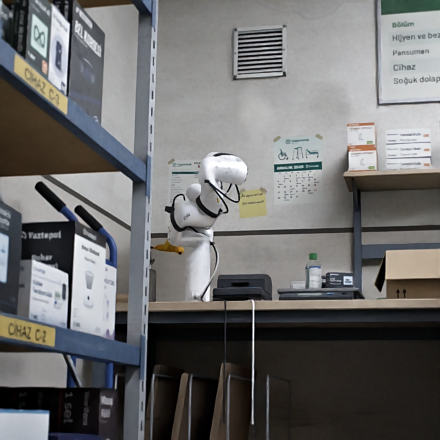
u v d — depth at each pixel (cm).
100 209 363.2
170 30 431.7
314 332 381.6
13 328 171.4
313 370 384.3
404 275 321.0
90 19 229.4
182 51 428.1
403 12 407.0
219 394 327.7
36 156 242.4
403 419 372.3
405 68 401.5
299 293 334.6
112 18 384.5
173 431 328.6
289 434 370.5
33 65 190.2
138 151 256.4
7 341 169.5
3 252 177.7
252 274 378.5
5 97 197.8
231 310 326.2
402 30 405.4
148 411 343.0
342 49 410.7
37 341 181.5
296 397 383.6
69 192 332.7
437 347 375.1
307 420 380.7
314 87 410.0
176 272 406.5
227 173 340.9
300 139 406.3
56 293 198.9
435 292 321.6
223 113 417.1
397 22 406.7
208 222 348.9
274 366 388.3
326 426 378.5
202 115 419.2
